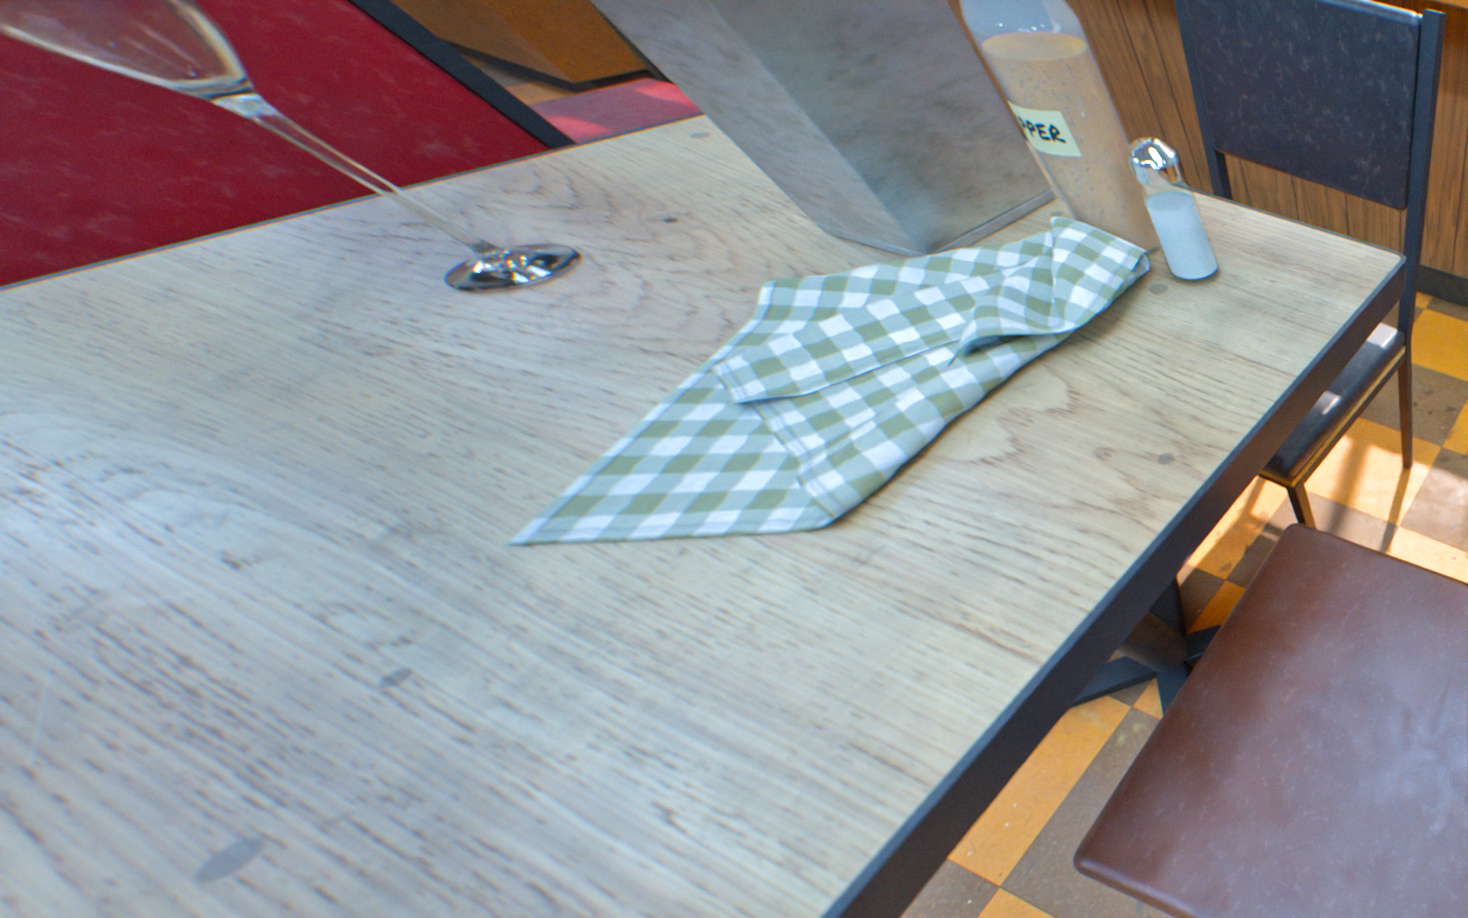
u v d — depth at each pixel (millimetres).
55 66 355
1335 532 1114
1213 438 283
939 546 230
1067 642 212
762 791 173
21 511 200
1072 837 761
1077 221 335
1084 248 320
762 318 299
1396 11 532
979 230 364
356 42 435
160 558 196
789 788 175
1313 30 572
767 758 179
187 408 232
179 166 392
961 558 228
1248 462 292
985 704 196
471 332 273
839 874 163
